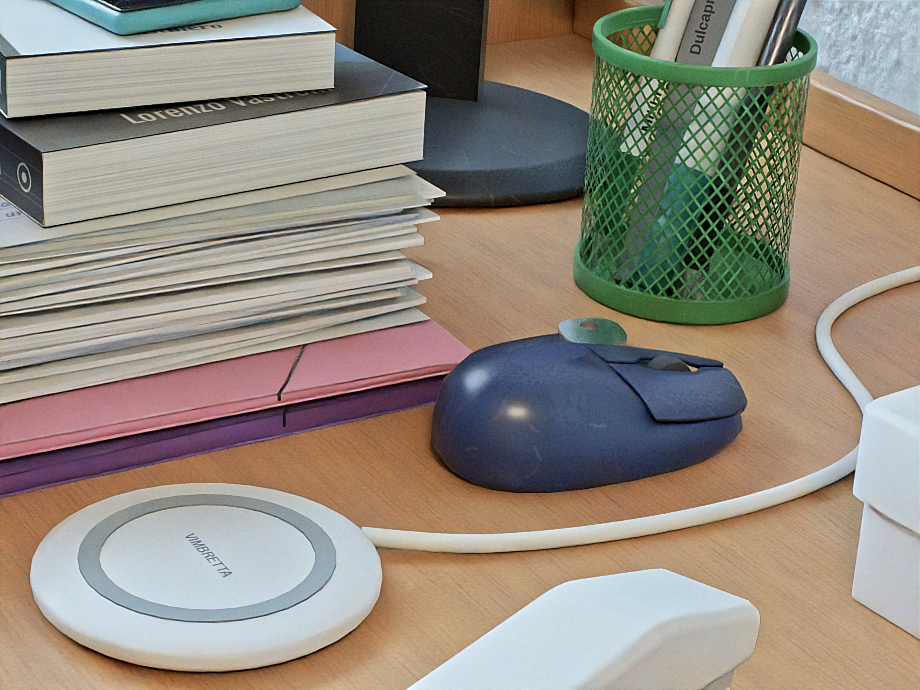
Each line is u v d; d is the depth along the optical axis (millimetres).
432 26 991
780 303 855
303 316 759
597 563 671
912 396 643
